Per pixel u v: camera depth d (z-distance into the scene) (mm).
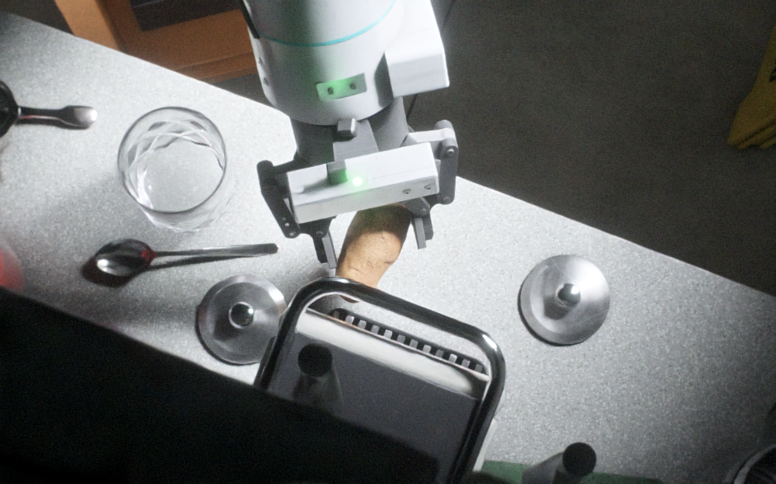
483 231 1338
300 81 1072
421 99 2282
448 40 2296
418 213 1230
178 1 2058
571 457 578
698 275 1334
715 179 2268
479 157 2270
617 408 1316
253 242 1335
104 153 1345
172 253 1319
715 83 2290
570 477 586
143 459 197
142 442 197
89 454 197
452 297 1329
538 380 1319
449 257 1334
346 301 1328
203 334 1317
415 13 1089
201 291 1328
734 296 1332
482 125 2277
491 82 2287
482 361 1321
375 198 1081
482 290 1330
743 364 1323
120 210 1338
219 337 1315
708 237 2255
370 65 1070
